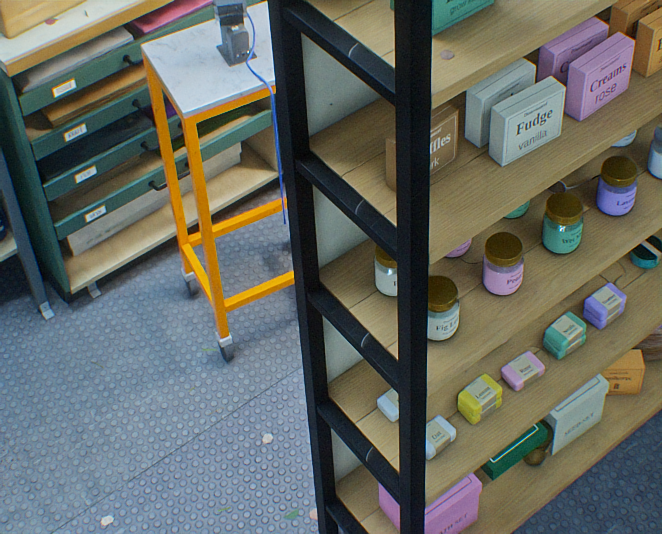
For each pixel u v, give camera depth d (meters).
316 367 2.380
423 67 1.553
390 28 1.725
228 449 3.029
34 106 2.912
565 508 2.850
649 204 2.338
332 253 2.264
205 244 2.933
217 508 2.903
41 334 3.352
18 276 3.526
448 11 1.698
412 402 2.019
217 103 2.682
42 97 2.913
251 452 3.019
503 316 2.146
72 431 3.098
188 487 2.952
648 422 3.019
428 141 1.648
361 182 1.942
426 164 1.674
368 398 2.460
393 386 2.062
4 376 3.247
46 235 3.205
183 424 3.095
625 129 2.012
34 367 3.265
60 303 3.436
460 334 2.120
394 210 1.889
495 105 1.906
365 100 2.087
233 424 3.086
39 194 3.071
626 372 2.825
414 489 2.204
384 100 2.097
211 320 3.356
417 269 1.805
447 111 1.902
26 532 2.883
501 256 2.123
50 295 3.462
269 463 2.991
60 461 3.031
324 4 1.780
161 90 2.932
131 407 3.145
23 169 3.083
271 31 1.848
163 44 2.847
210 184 3.626
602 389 2.731
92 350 3.298
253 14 2.920
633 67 2.119
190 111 2.657
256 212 3.369
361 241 2.307
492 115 1.913
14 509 2.933
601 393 2.740
